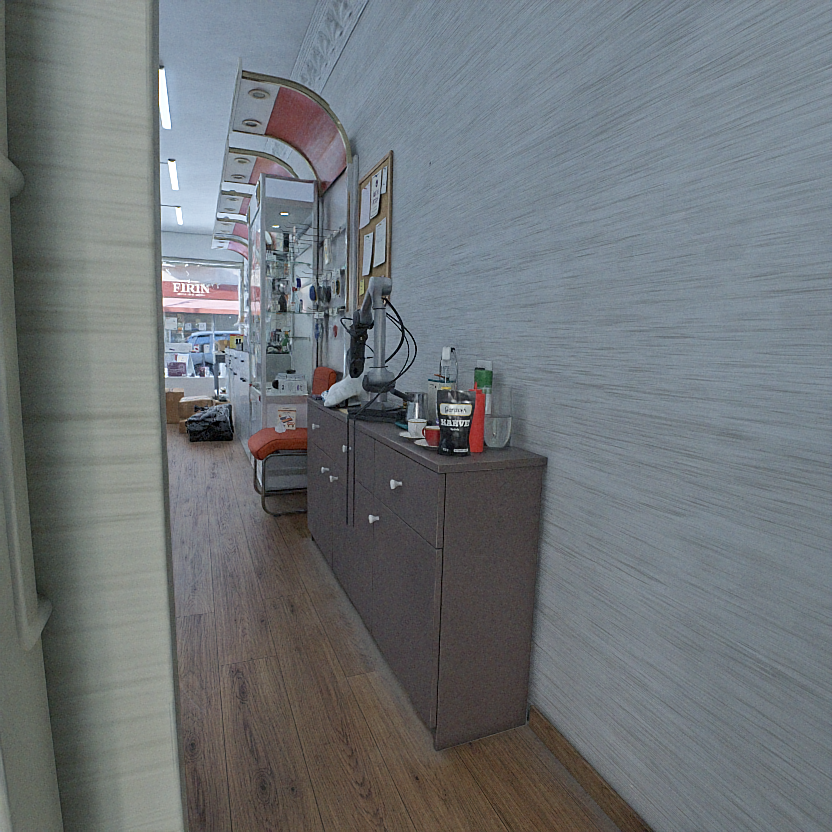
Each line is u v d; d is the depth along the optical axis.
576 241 1.259
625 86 1.095
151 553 0.239
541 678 1.435
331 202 3.413
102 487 0.228
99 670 0.237
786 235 0.801
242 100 2.938
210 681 1.635
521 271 1.478
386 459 1.619
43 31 0.197
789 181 0.793
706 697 0.953
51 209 0.207
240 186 6.612
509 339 1.545
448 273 1.904
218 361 8.379
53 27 0.198
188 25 3.191
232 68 3.717
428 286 2.071
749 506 0.872
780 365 0.818
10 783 0.170
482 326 1.689
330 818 1.162
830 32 0.724
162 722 0.251
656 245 1.038
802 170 0.774
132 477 0.232
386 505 1.632
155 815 0.255
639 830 1.090
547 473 1.392
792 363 0.800
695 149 0.946
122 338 0.223
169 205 7.585
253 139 5.056
